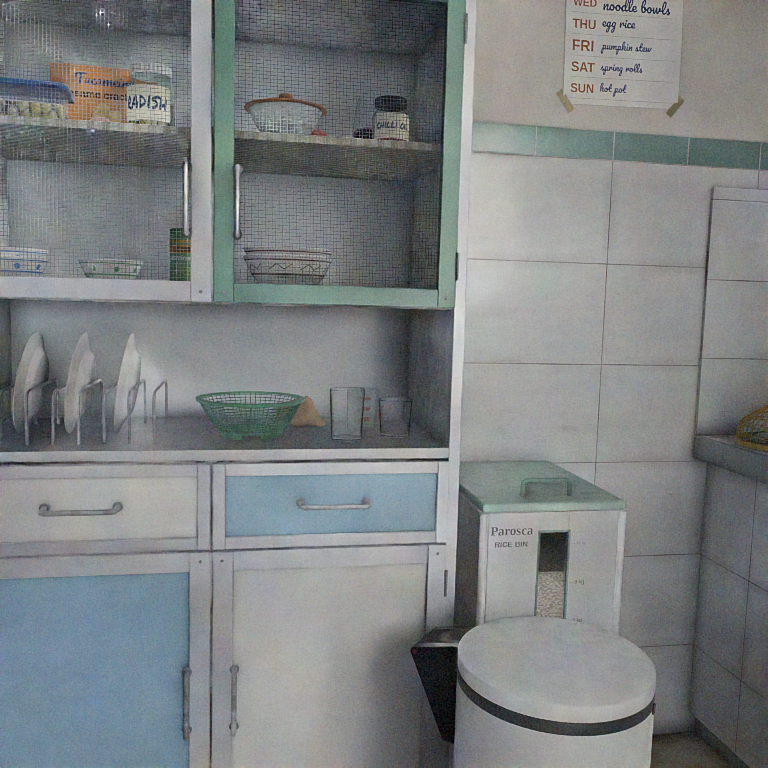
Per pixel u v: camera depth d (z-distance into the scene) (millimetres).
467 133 1380
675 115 1874
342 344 1772
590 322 1889
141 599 1351
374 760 1464
